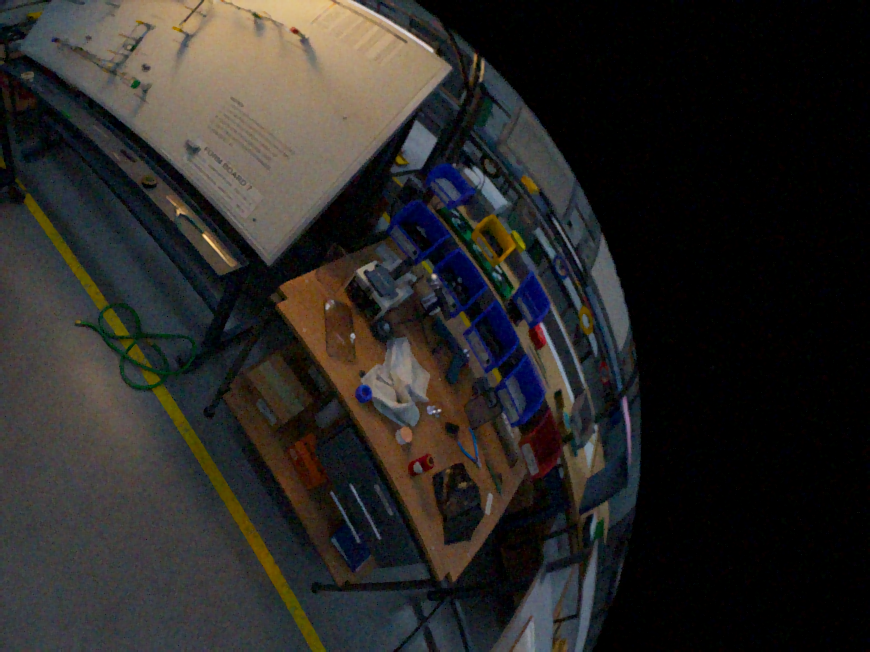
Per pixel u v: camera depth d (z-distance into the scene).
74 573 1.672
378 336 1.016
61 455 1.802
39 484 1.766
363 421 0.963
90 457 1.804
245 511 1.758
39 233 2.121
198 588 1.668
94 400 1.872
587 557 0.563
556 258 0.493
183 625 1.624
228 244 1.242
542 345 1.057
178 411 1.868
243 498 1.773
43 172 2.265
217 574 1.685
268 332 1.994
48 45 1.435
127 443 1.824
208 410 1.825
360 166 0.845
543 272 2.058
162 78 1.147
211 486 1.784
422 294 1.091
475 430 0.970
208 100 1.075
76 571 1.675
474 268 0.887
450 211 1.262
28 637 1.592
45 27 1.399
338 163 0.888
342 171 0.891
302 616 1.635
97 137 1.403
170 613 1.637
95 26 1.219
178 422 1.855
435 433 0.962
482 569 1.675
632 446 0.840
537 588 0.830
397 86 0.631
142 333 1.937
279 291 1.066
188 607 1.645
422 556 0.908
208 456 1.818
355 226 1.566
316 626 1.622
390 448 0.946
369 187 1.199
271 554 1.710
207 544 1.718
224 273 1.192
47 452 1.804
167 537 1.723
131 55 1.183
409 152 1.302
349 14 0.551
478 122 0.728
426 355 1.027
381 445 0.947
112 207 2.185
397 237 1.009
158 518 1.743
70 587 1.656
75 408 1.860
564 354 0.640
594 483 0.834
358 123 0.789
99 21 1.193
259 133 1.013
